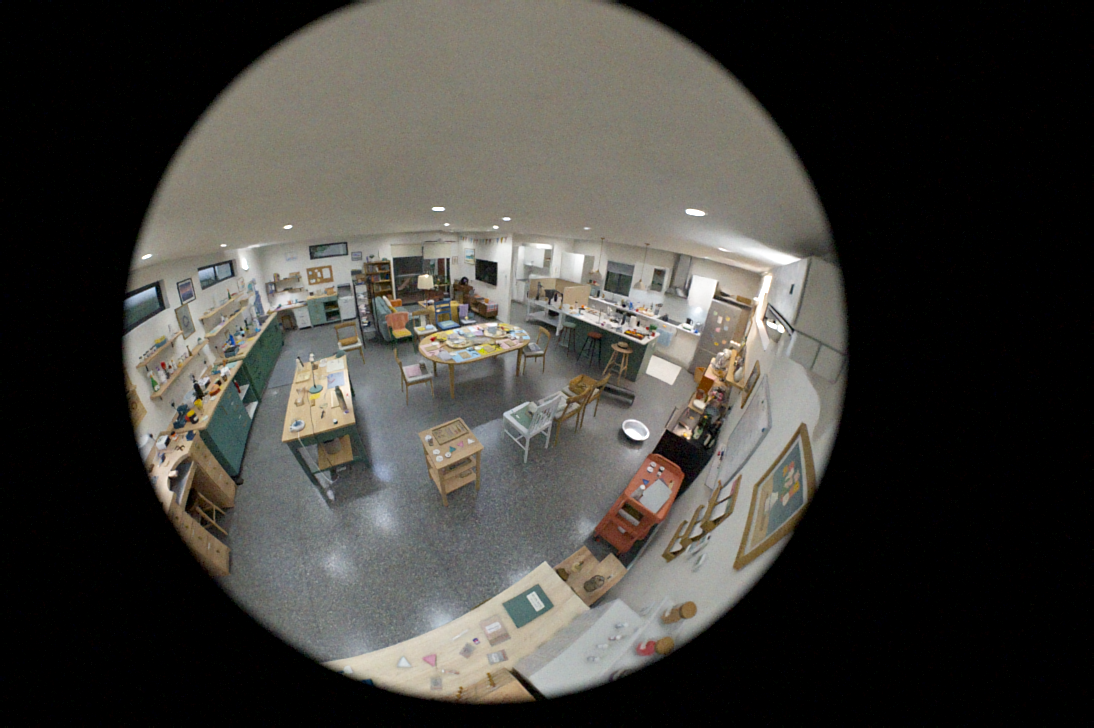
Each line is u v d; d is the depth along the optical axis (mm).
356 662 371
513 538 1734
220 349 2633
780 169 159
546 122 313
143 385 858
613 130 294
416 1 70
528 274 8681
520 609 709
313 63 116
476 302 7632
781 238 486
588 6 67
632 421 2999
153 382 985
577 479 2307
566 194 896
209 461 1299
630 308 5567
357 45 111
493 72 187
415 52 142
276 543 1279
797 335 332
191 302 1896
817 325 272
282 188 561
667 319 5022
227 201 480
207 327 2301
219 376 2140
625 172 493
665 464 1571
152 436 819
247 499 1550
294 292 5848
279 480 1906
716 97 114
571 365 4673
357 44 110
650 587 659
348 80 168
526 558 1557
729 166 254
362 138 354
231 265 3352
